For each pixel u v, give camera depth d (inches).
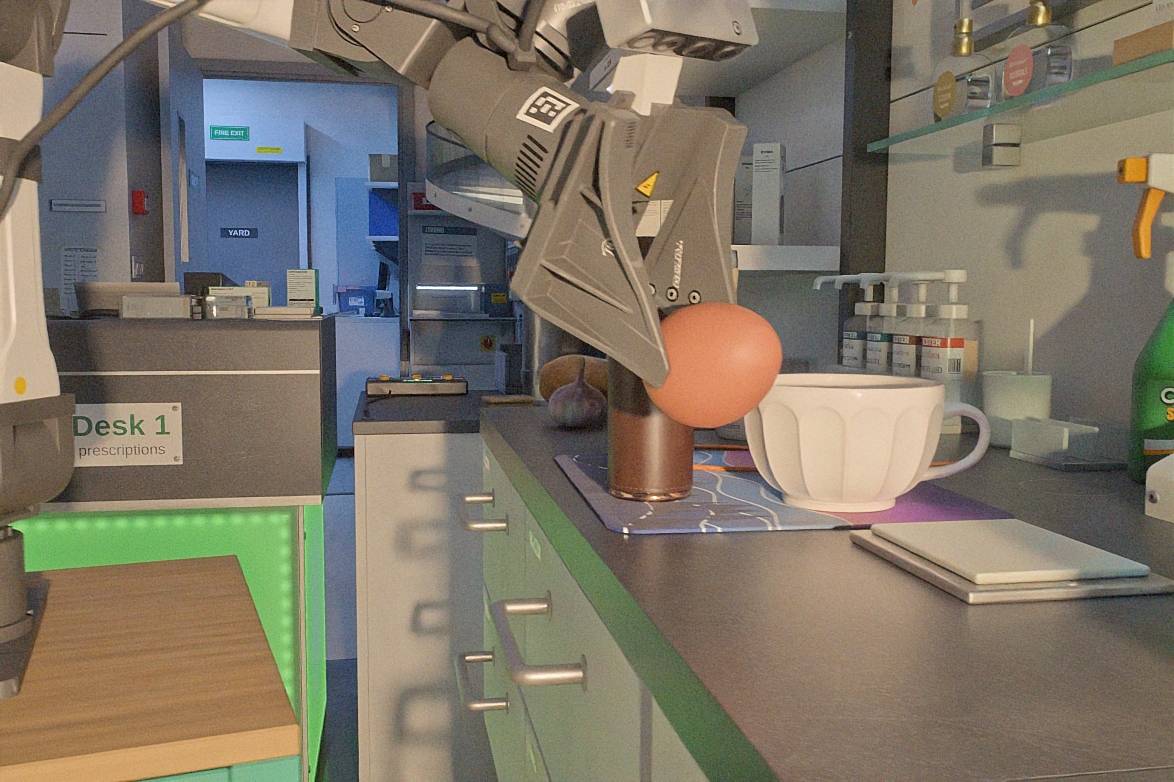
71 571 32.71
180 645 25.89
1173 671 14.56
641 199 21.06
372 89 353.97
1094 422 36.11
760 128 68.04
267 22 21.90
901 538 20.65
